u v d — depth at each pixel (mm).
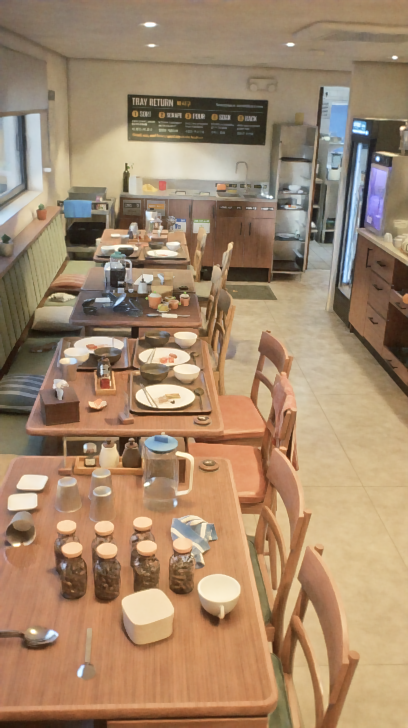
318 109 7571
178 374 2798
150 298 3816
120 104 7353
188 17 3317
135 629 1456
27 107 4711
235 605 1549
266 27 3600
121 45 5233
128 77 7264
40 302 4915
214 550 1790
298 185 7694
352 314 5843
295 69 7342
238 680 1390
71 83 7249
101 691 1350
